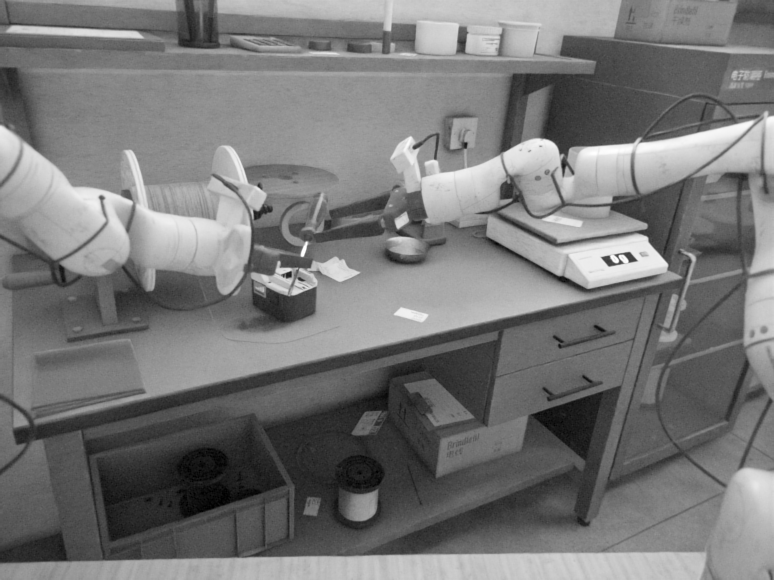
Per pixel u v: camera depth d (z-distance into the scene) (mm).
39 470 1575
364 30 1485
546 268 1423
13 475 1547
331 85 1539
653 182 802
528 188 893
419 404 1741
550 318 1293
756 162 721
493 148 1868
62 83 1261
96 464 1419
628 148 821
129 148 1371
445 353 1494
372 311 1209
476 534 1761
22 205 575
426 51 1441
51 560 1597
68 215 611
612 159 824
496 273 1422
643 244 1474
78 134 1312
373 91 1601
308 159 1589
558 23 1799
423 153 1752
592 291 1365
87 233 631
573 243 1422
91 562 844
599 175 832
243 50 1228
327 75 1524
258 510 1382
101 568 836
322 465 1705
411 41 1596
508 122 1829
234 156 1085
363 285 1316
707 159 754
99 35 1071
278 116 1505
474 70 1416
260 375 993
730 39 2185
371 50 1372
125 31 1194
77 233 625
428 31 1422
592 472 1732
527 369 1374
